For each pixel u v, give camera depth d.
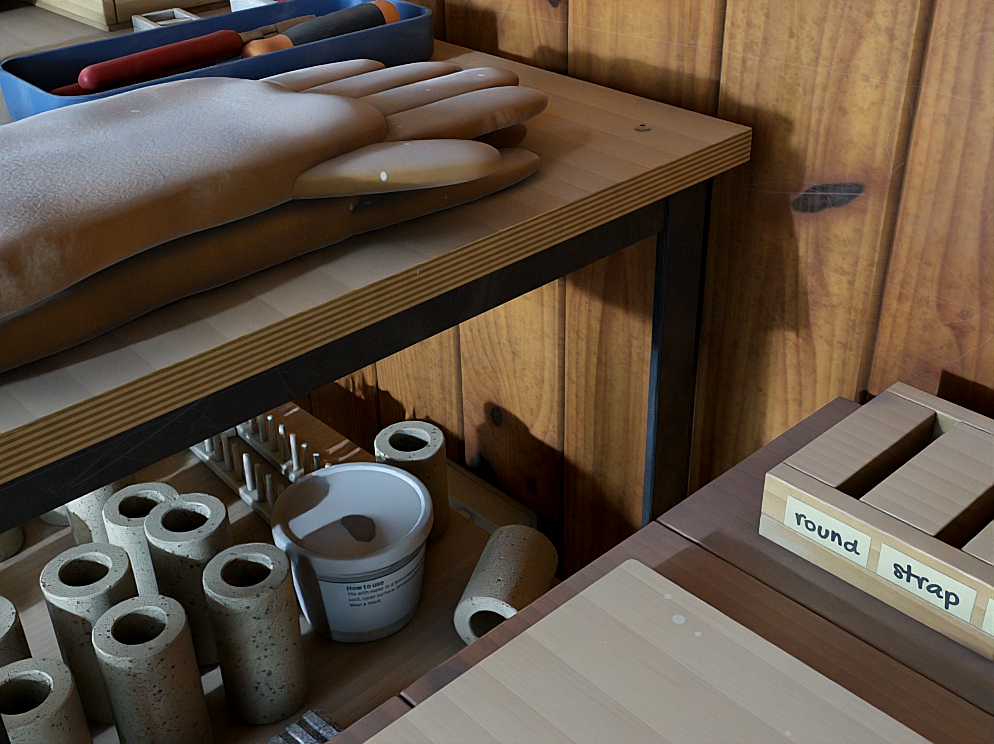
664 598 0.467
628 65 0.662
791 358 0.654
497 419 0.894
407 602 0.747
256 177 0.435
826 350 0.634
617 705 0.419
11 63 0.625
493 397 0.887
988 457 0.507
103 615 0.632
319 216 0.467
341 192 0.456
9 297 0.361
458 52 0.724
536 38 0.709
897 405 0.544
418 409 0.974
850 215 0.591
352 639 0.746
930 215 0.558
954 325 0.571
